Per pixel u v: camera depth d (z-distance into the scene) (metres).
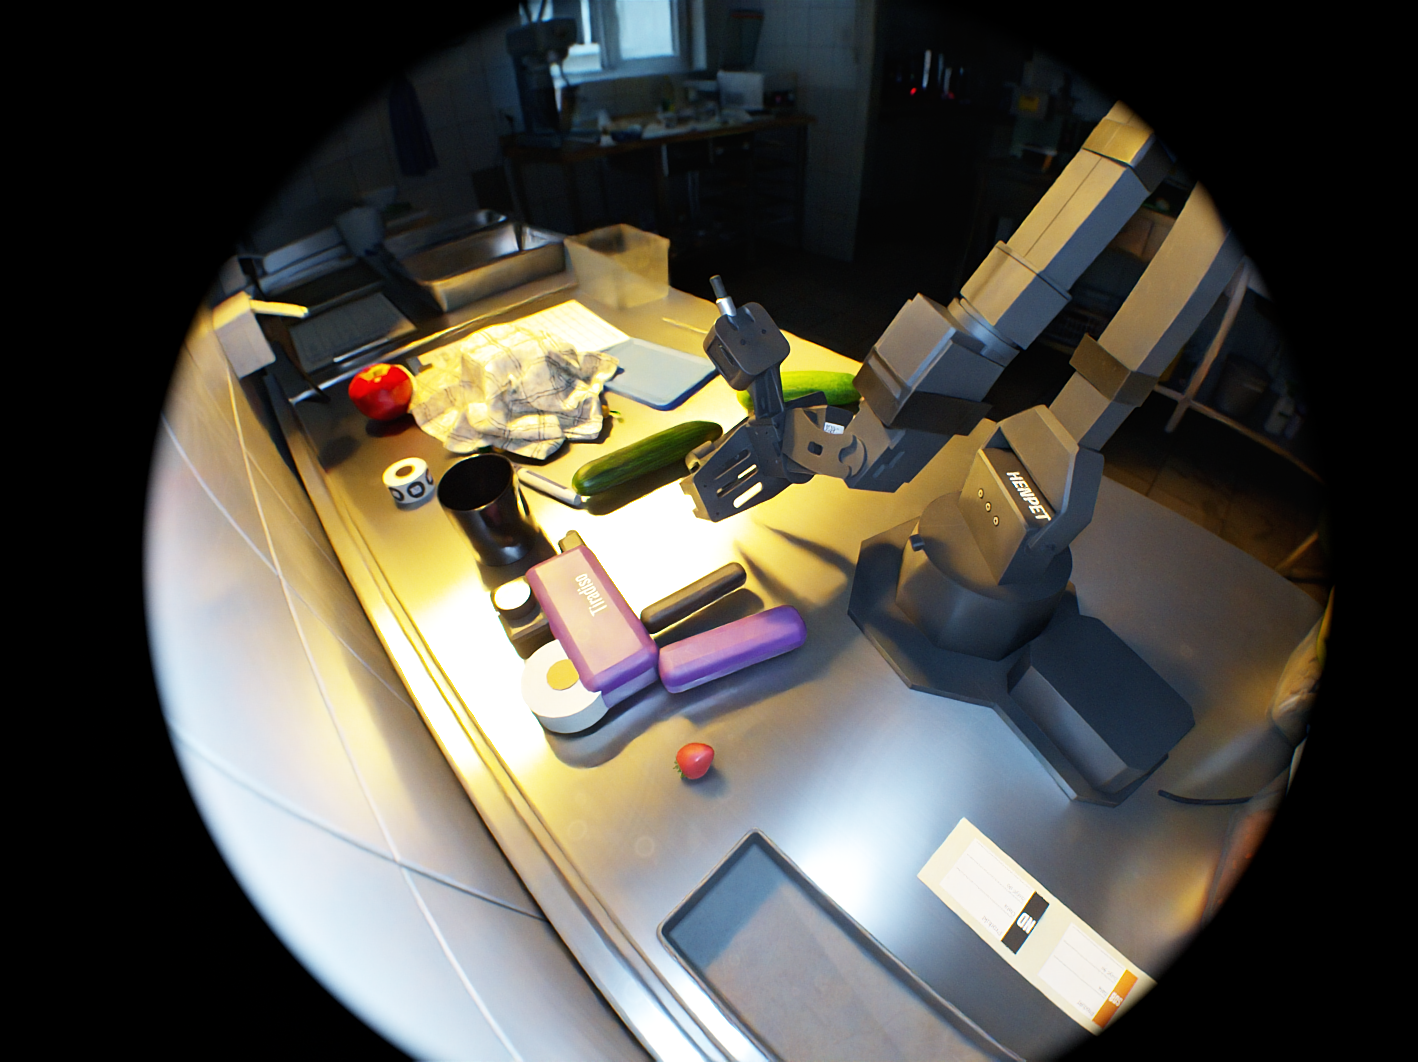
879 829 0.341
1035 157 1.871
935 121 4.016
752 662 0.408
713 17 2.826
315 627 0.284
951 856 0.327
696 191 3.432
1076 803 0.345
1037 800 0.348
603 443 0.638
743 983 0.280
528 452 0.607
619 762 0.375
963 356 0.254
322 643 0.277
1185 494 1.876
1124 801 0.343
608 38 2.651
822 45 2.735
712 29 2.880
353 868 0.142
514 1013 0.166
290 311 0.553
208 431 0.278
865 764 0.371
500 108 2.385
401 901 0.157
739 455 0.415
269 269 1.396
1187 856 0.311
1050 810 0.343
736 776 0.368
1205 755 0.359
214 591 0.170
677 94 3.023
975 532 0.403
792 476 0.387
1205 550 0.504
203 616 0.148
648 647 0.393
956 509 0.429
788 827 0.344
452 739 0.325
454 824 0.287
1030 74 1.810
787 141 3.312
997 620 0.379
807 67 2.892
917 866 0.324
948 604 0.391
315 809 0.146
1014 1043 0.250
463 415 0.618
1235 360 1.880
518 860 0.277
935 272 3.424
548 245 0.996
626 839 0.339
